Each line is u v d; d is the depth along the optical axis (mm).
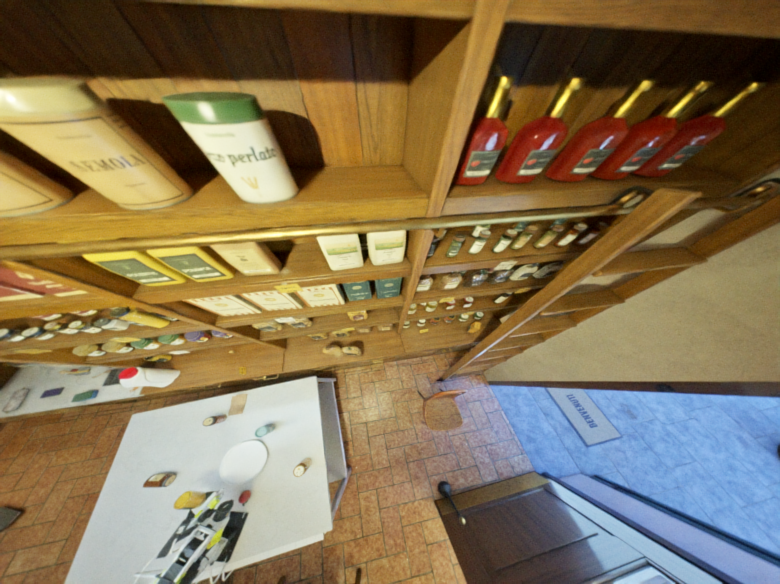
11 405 1114
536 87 405
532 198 436
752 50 405
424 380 2088
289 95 359
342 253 556
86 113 244
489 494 1465
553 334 1059
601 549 931
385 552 1370
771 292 526
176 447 1168
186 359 1331
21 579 1265
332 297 811
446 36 243
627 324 839
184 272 533
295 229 337
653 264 522
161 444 1175
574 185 450
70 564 1306
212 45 297
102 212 334
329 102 376
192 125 255
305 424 1254
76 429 1756
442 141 304
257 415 1278
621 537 967
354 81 356
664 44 375
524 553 988
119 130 272
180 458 1137
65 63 291
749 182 489
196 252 488
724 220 569
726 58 410
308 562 1334
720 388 642
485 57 218
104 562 906
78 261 458
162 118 361
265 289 614
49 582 1261
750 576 804
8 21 256
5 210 311
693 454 1751
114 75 308
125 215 330
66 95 229
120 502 1024
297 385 1397
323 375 2095
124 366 1146
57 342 748
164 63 305
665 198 356
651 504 1257
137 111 348
